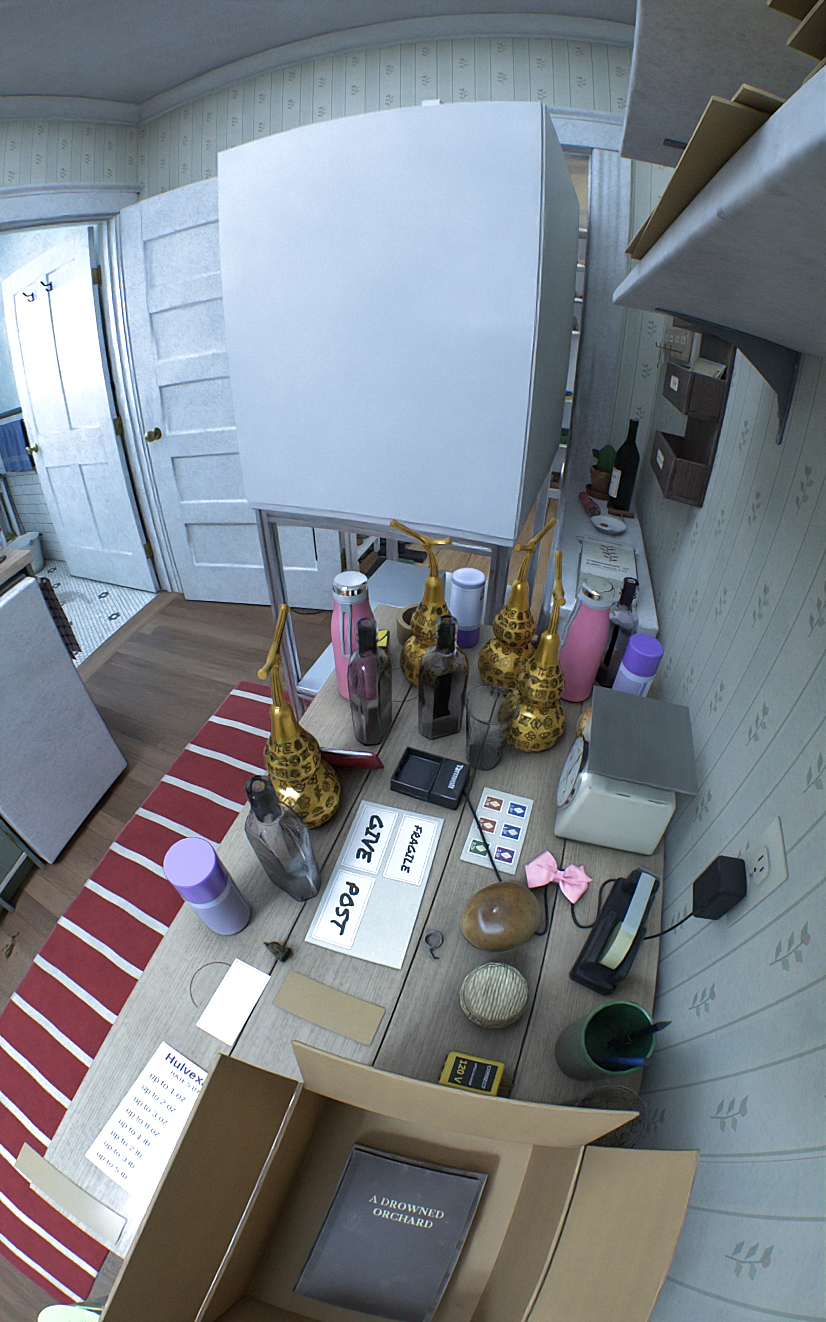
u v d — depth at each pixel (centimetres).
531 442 93.1
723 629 63.0
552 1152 28.5
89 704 137.7
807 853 30.5
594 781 56.0
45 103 47.1
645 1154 19.4
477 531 104.6
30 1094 72.3
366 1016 46.2
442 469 98.2
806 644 38.2
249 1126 23.0
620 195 93.8
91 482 219.8
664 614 100.7
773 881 34.0
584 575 97.5
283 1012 46.2
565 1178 23.2
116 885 128.5
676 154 28.9
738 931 37.4
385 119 50.1
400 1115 26.5
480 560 279.6
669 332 108.0
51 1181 23.3
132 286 139.9
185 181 118.2
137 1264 10.1
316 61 73.8
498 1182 30.9
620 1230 15.2
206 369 165.9
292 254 75.3
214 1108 20.7
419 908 56.8
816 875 28.1
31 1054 81.8
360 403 94.4
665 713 59.2
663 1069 38.7
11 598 101.4
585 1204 19.4
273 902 56.7
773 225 6.4
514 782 71.3
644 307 45.1
